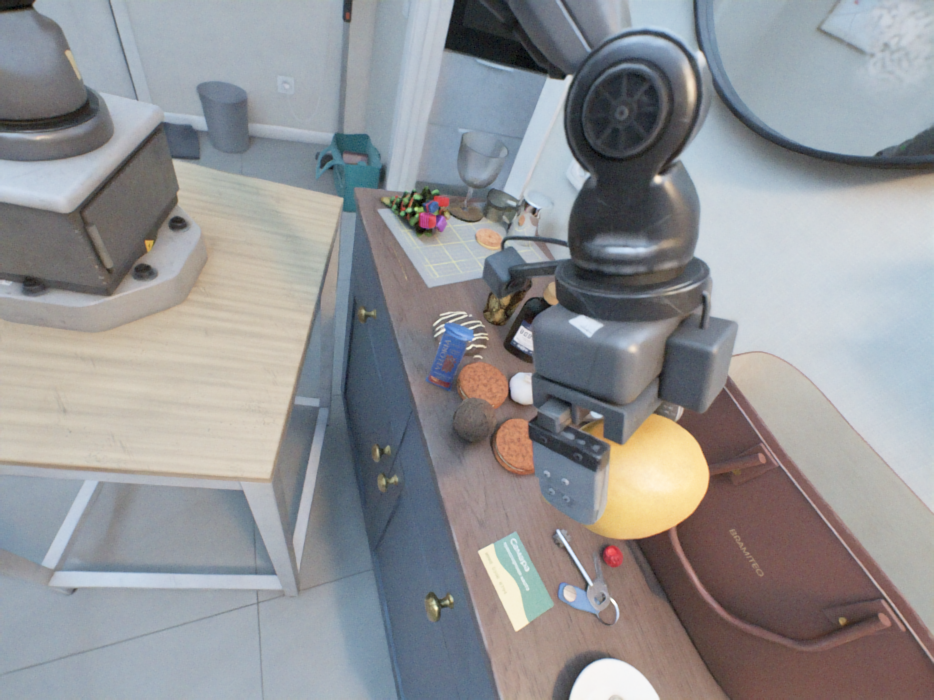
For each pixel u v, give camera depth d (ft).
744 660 1.301
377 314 2.434
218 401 1.492
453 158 7.188
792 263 1.579
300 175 7.212
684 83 0.428
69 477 1.321
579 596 1.481
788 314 1.608
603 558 1.612
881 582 0.948
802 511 1.085
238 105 6.487
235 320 1.722
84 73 6.477
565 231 2.807
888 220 1.310
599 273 0.585
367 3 6.510
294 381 1.635
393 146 6.240
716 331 0.579
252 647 3.220
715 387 0.600
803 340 1.568
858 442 1.268
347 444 4.482
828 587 1.048
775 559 1.158
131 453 1.303
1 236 1.208
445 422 1.778
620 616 1.494
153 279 1.550
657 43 0.424
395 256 2.349
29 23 1.079
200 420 1.431
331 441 4.449
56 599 3.034
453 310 2.219
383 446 2.743
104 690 2.827
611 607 1.505
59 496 3.426
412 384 1.848
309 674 3.224
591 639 1.417
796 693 1.178
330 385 3.871
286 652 3.264
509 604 1.406
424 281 2.285
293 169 7.260
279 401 1.562
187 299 1.714
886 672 0.962
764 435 1.152
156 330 1.587
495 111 6.735
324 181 7.313
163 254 1.635
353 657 3.374
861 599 0.987
